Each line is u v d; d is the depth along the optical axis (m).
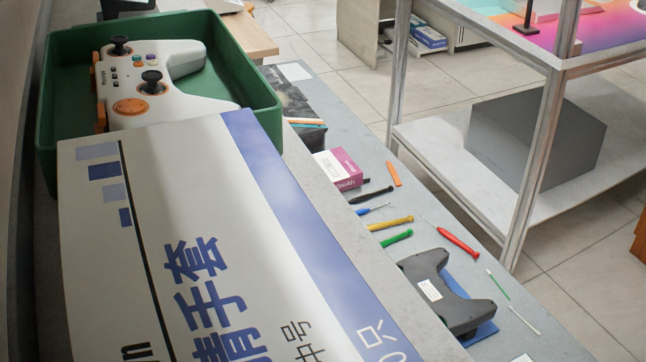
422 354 0.233
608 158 2.039
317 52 3.490
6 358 0.262
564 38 1.316
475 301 0.691
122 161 0.269
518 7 1.614
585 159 1.907
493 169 1.964
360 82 3.133
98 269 0.198
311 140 1.079
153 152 0.279
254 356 0.168
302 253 0.219
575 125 1.895
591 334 1.484
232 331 0.178
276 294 0.197
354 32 3.431
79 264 0.199
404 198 0.994
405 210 0.962
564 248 1.888
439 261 0.768
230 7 1.758
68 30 0.472
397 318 0.255
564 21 1.319
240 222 0.234
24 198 0.291
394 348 0.174
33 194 0.323
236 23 1.713
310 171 0.371
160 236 0.221
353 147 1.146
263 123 0.359
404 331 0.247
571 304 1.621
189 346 0.169
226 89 0.466
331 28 3.868
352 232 0.316
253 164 0.276
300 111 1.140
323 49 3.535
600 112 2.389
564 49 1.323
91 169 0.260
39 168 0.348
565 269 1.783
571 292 1.674
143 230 0.224
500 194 1.851
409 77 3.208
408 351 0.172
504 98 2.081
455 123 2.296
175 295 0.191
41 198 0.319
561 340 0.670
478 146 2.034
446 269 0.824
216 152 0.283
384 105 2.900
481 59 3.471
